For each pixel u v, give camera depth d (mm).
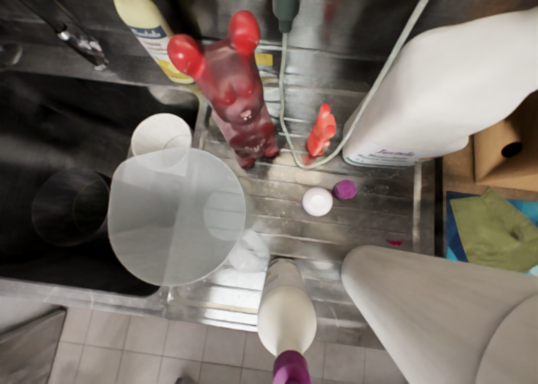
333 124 288
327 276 367
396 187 394
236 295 362
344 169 400
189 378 1124
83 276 408
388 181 396
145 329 1164
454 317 128
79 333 1160
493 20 165
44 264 441
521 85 168
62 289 357
